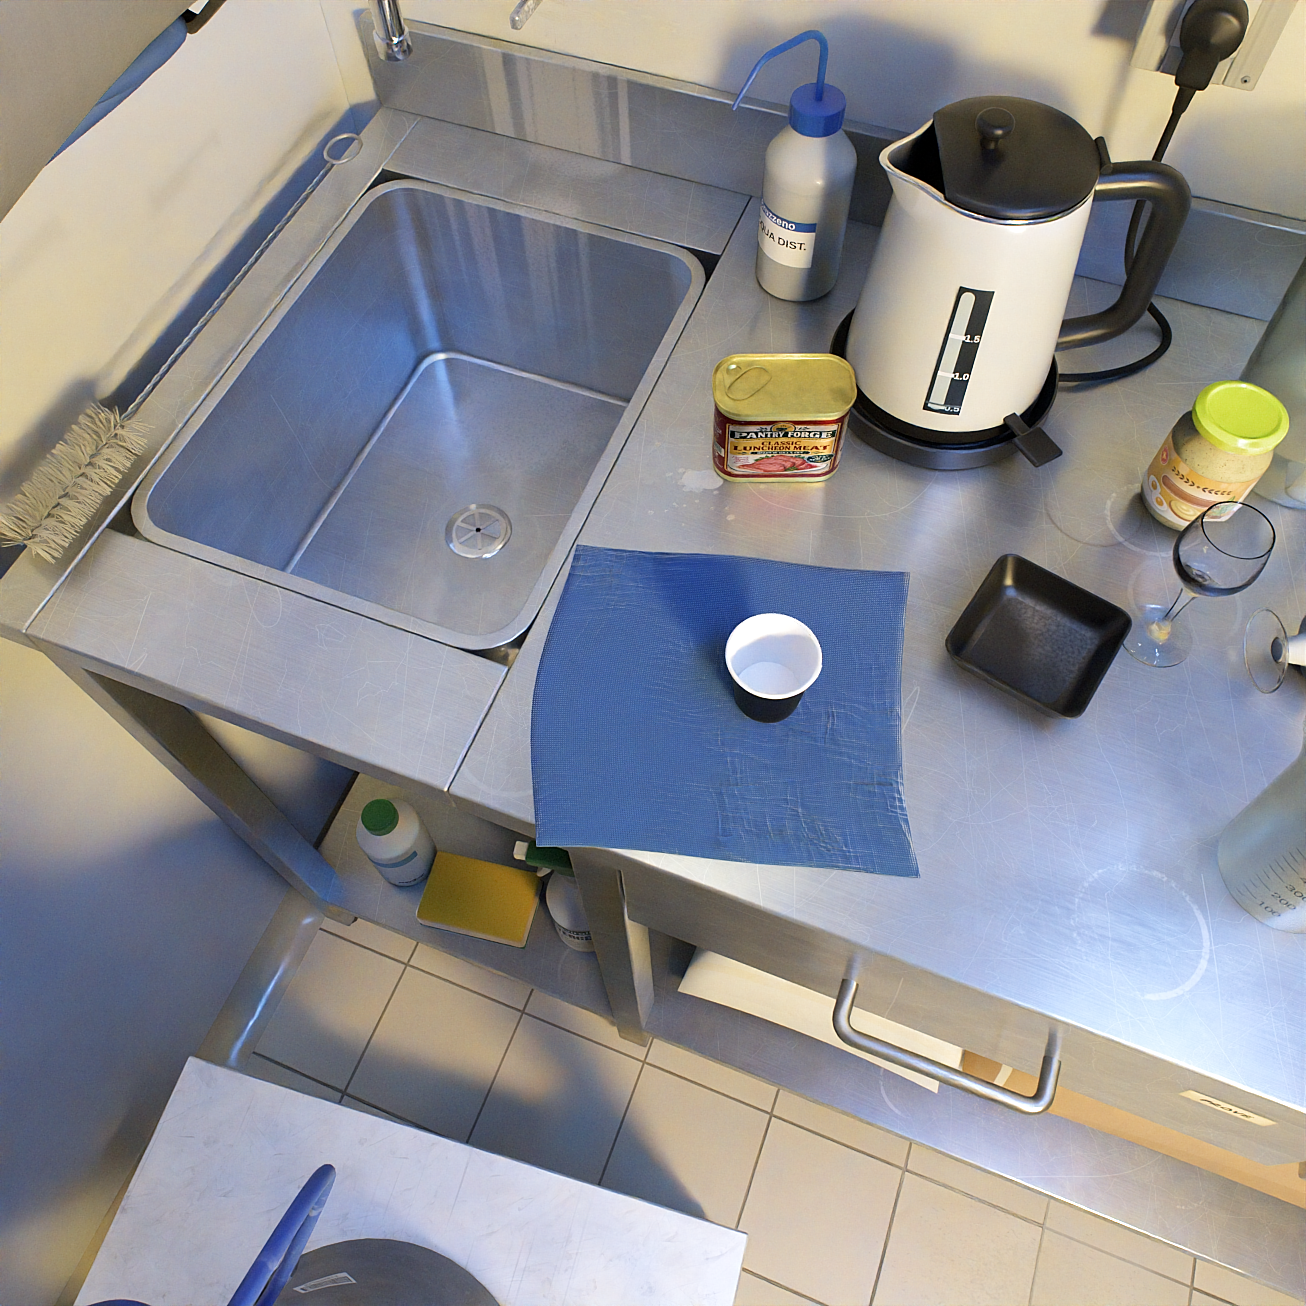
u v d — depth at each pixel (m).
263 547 1.022
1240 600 0.784
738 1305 1.335
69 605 0.796
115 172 0.856
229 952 1.443
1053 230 0.689
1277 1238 1.216
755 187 0.996
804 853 0.694
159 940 1.270
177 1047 1.390
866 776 0.719
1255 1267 1.202
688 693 0.752
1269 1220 1.225
